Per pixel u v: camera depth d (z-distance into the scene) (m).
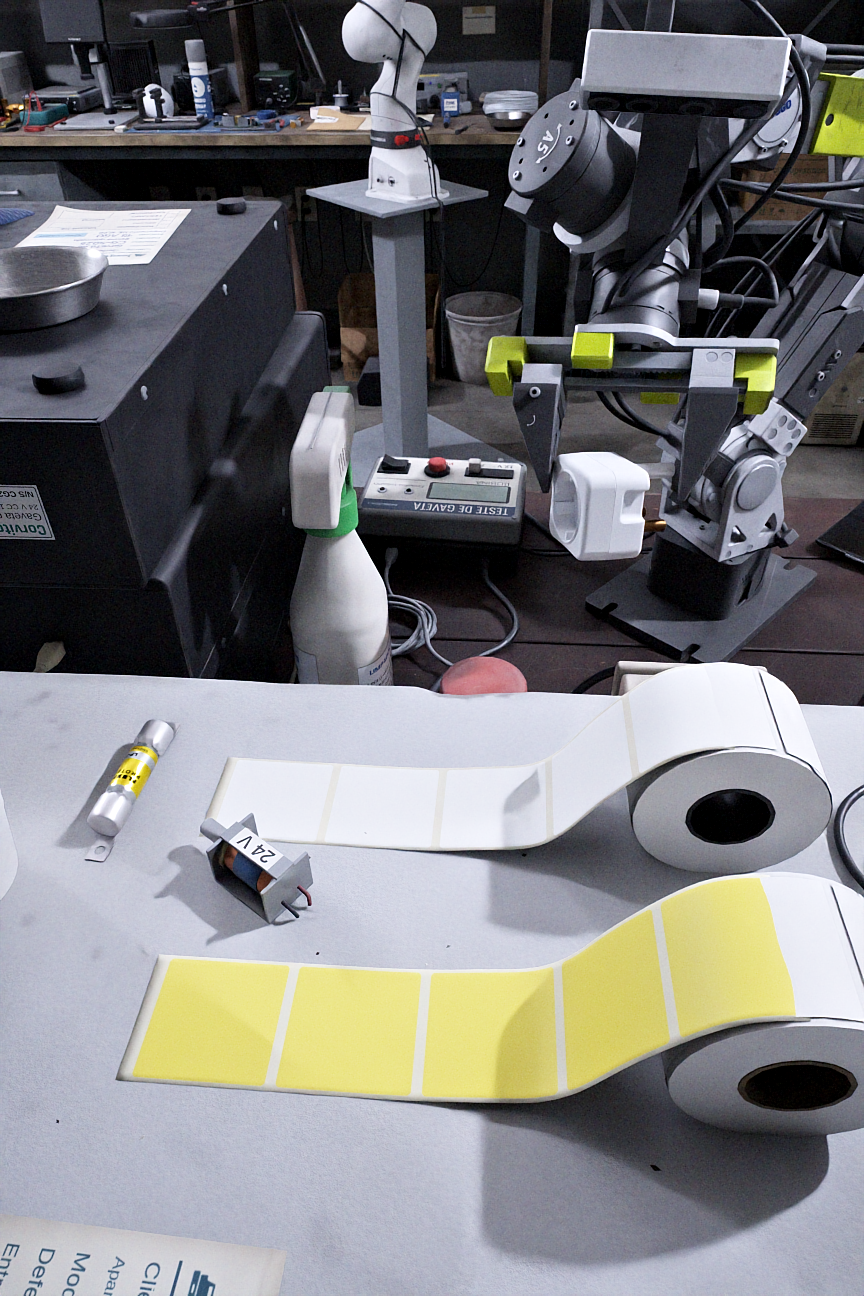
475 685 0.590
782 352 0.621
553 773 0.336
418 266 2.299
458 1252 0.224
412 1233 0.228
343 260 3.356
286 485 0.662
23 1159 0.243
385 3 1.885
